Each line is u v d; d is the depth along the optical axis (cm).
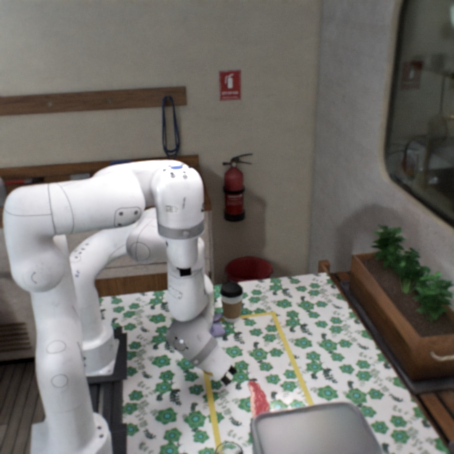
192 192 78.4
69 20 251.9
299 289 161.5
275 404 118.1
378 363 129.7
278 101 284.3
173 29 260.6
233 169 287.8
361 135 230.5
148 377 127.3
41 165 279.2
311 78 281.5
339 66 249.6
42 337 90.7
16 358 264.4
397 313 155.3
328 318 147.4
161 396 121.3
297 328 143.5
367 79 219.1
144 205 78.6
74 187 75.3
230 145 291.1
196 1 256.6
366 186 229.9
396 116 210.6
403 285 168.8
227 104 280.9
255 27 265.9
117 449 102.2
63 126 273.2
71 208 74.1
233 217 296.1
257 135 290.9
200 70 271.1
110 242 122.1
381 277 177.2
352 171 244.7
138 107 272.8
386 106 208.1
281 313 150.2
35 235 74.4
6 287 244.2
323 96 276.2
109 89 268.5
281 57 274.3
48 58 257.9
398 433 109.7
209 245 252.8
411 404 117.0
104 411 112.1
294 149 297.7
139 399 120.6
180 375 127.6
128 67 265.2
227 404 118.5
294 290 161.1
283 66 276.5
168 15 257.5
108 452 96.8
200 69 270.9
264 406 116.2
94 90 267.6
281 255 327.0
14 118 267.8
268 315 149.4
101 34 256.7
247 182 302.2
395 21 194.2
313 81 282.3
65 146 277.8
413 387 148.5
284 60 275.2
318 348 135.5
